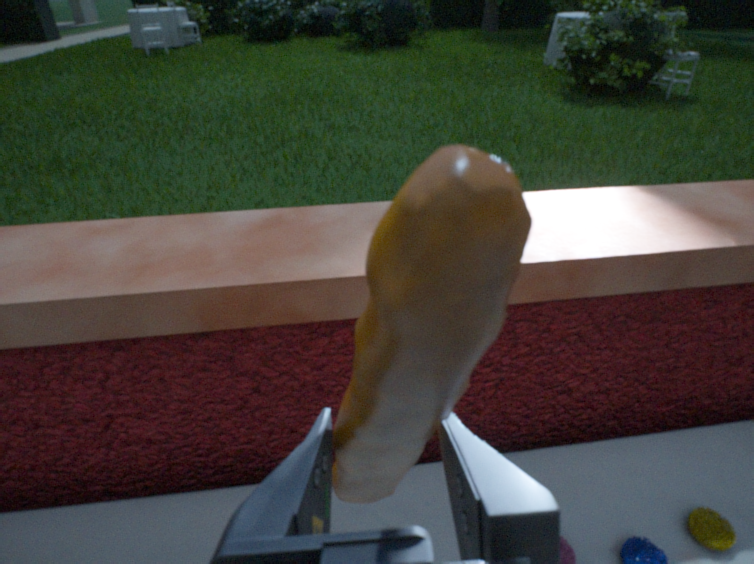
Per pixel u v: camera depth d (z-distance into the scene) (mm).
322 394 422
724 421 540
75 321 330
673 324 434
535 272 362
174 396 399
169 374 385
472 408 462
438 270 98
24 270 352
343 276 340
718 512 404
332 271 346
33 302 317
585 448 478
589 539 399
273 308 347
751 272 394
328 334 384
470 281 101
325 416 194
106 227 413
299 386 413
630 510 421
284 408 426
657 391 489
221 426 428
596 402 485
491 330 117
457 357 124
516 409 473
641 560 372
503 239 94
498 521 126
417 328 114
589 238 387
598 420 503
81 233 403
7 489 438
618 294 403
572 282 373
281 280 337
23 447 410
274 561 123
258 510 137
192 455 445
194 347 373
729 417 537
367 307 127
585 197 460
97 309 327
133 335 344
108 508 427
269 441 449
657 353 454
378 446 182
